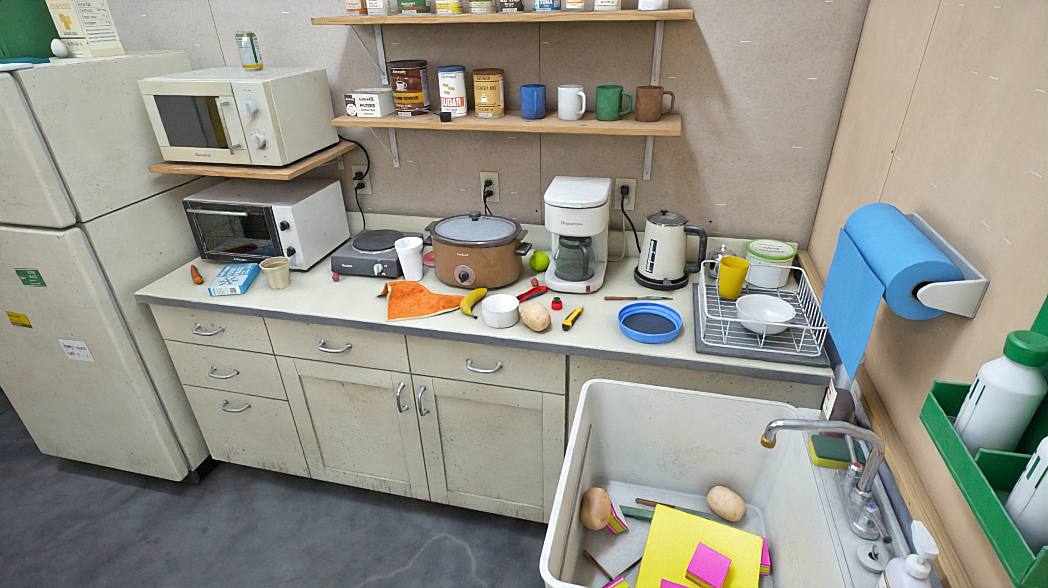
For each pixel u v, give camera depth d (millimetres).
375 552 1955
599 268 1815
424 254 2043
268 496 2188
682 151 1810
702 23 1623
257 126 1689
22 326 1895
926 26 1146
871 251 990
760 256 1709
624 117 1717
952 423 798
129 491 2226
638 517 1418
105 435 2102
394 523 2061
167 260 1981
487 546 1966
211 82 1654
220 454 2193
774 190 1798
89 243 1716
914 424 1033
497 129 1670
